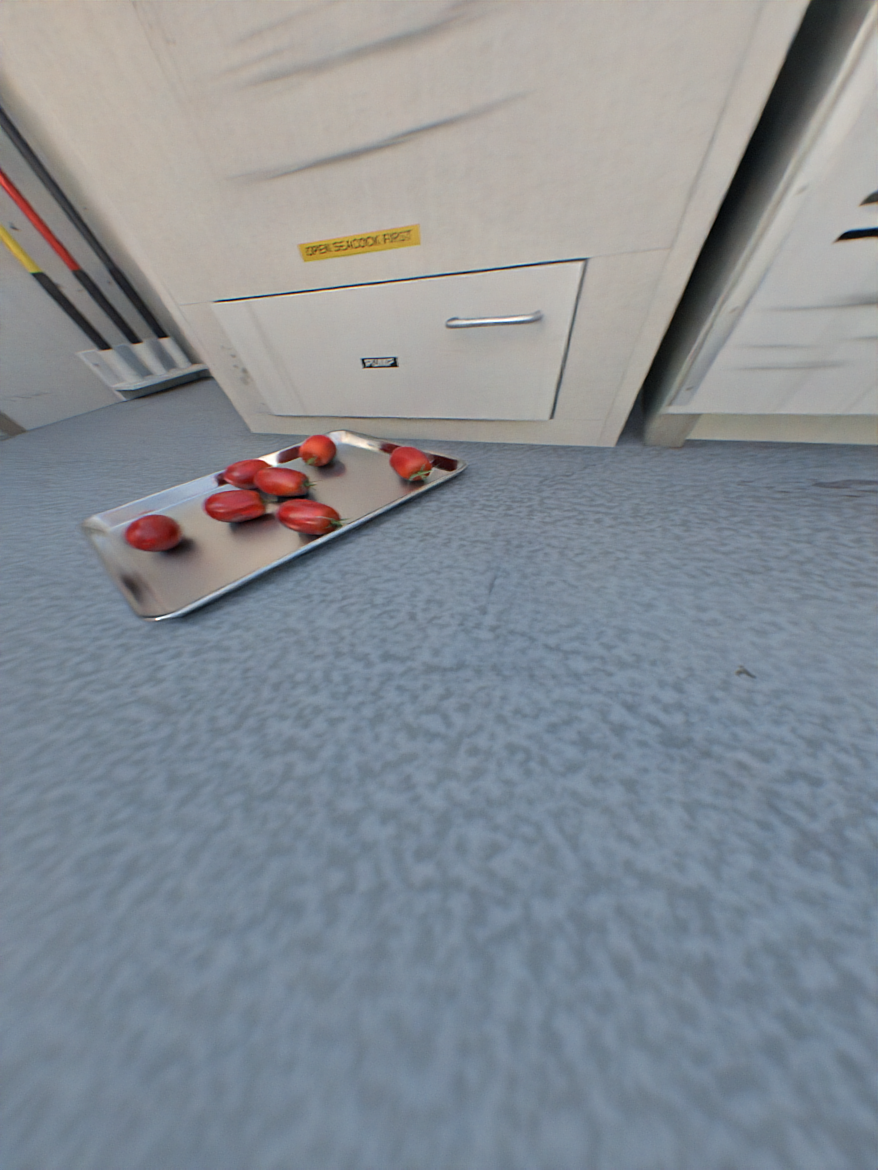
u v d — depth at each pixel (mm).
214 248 424
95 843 190
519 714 222
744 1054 123
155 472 596
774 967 137
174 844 186
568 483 436
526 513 394
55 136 373
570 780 192
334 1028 136
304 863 175
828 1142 110
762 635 248
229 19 274
